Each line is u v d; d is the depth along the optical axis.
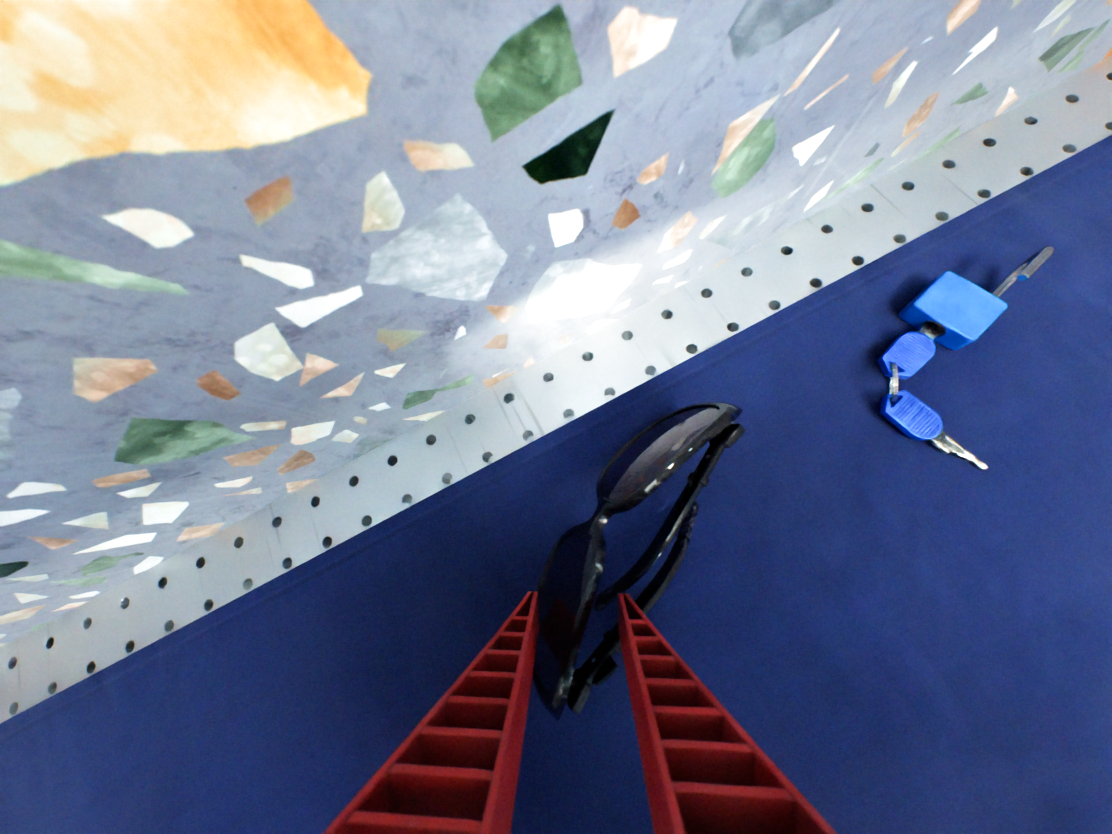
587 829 0.164
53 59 0.062
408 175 0.102
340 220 0.104
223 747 0.196
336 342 0.141
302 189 0.093
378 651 0.196
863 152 0.191
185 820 0.189
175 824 0.190
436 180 0.106
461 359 0.188
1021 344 0.187
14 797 0.206
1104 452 0.170
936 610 0.165
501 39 0.086
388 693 0.190
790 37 0.118
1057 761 0.147
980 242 0.202
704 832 0.076
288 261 0.107
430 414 0.223
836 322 0.203
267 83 0.075
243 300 0.111
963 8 0.139
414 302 0.142
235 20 0.066
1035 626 0.158
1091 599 0.158
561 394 0.218
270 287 0.111
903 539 0.173
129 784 0.198
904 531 0.174
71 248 0.083
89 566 0.198
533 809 0.168
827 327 0.203
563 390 0.219
